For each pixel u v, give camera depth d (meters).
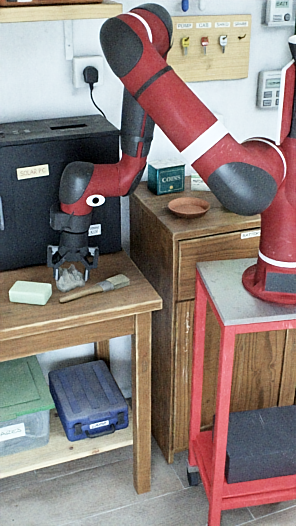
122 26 1.297
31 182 1.751
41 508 1.997
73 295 1.701
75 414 1.970
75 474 2.130
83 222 1.659
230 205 1.355
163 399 2.114
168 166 1.968
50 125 1.819
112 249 1.938
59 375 2.141
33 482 2.094
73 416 1.962
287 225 1.517
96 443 1.984
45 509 1.994
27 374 2.000
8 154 1.695
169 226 1.789
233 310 1.526
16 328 1.587
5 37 1.759
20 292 1.675
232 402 2.143
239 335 2.025
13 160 1.707
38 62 1.822
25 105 1.861
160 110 1.309
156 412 2.212
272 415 1.928
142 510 1.997
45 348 1.692
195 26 1.933
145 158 1.623
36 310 1.660
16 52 1.787
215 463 1.689
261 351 2.092
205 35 1.958
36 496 2.041
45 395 1.916
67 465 2.166
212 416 2.136
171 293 1.880
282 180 1.458
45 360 2.266
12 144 1.688
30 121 1.856
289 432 1.861
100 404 2.014
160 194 1.996
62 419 2.024
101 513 1.985
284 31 2.068
